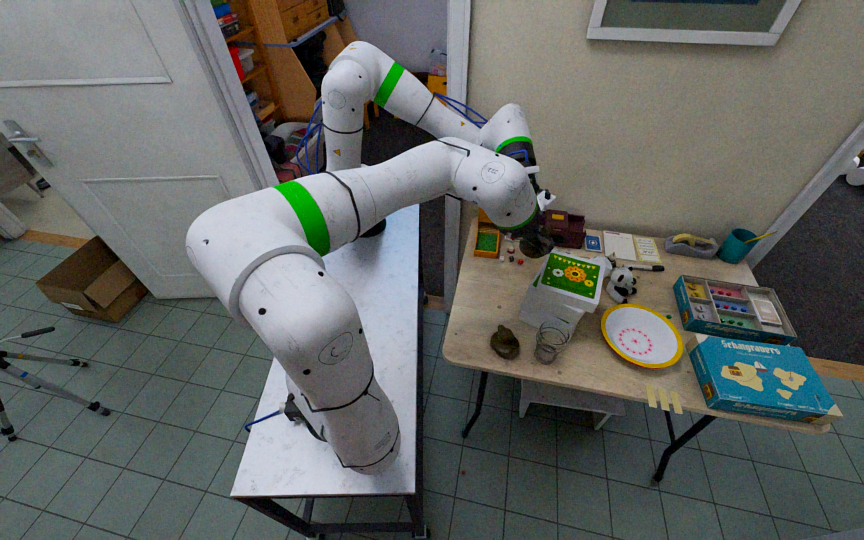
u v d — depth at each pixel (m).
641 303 1.175
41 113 1.364
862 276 2.205
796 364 0.954
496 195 0.630
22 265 2.408
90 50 1.217
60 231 2.646
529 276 1.266
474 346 1.077
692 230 1.365
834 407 0.875
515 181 0.617
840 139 1.051
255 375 1.828
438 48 3.615
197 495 1.468
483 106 1.207
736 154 1.141
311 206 0.504
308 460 0.859
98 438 1.630
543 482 1.477
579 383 0.991
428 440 1.598
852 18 0.868
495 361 1.042
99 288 1.934
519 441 1.588
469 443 1.586
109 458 1.571
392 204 0.614
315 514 1.416
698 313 1.101
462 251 1.710
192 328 2.033
